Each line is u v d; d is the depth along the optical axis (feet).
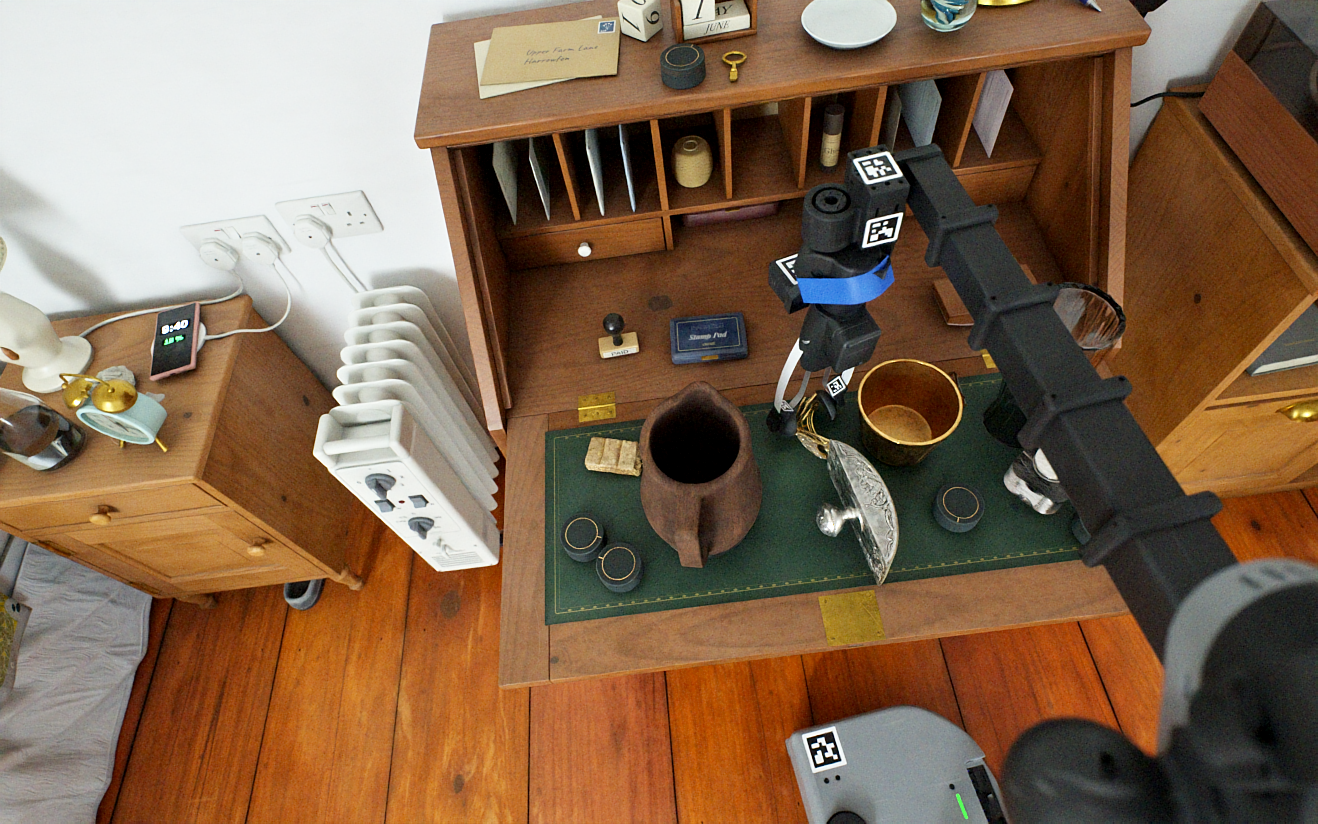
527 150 3.539
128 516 3.935
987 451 2.720
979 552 2.519
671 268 3.374
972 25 2.631
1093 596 2.405
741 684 4.718
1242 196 3.234
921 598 2.456
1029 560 2.487
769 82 2.568
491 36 2.904
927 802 3.816
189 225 3.867
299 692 4.969
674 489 2.146
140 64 3.127
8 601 4.176
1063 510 2.570
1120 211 2.738
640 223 3.273
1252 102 3.147
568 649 2.480
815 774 3.937
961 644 4.717
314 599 5.248
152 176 3.601
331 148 3.563
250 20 3.016
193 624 5.311
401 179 3.756
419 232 4.068
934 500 2.603
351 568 5.427
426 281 4.399
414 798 4.544
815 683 4.677
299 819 4.544
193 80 3.209
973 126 3.318
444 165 2.683
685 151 3.156
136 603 5.189
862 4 2.724
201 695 5.024
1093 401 1.438
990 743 4.396
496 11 3.079
